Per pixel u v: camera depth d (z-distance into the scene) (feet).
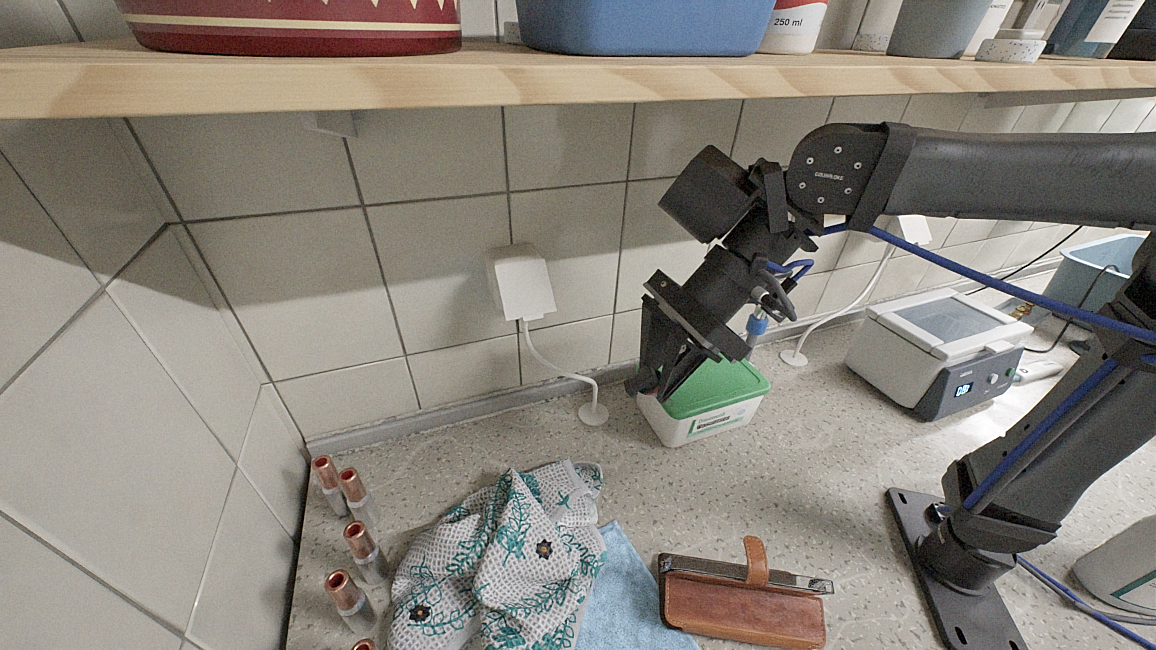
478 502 1.689
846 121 1.951
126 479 0.899
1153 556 1.354
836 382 2.402
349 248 1.469
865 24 1.703
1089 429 1.059
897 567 1.578
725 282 1.218
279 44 0.611
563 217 1.702
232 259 1.357
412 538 1.613
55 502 0.737
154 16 0.595
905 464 1.957
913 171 0.935
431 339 1.803
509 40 1.146
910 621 1.434
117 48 0.674
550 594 1.408
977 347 2.025
